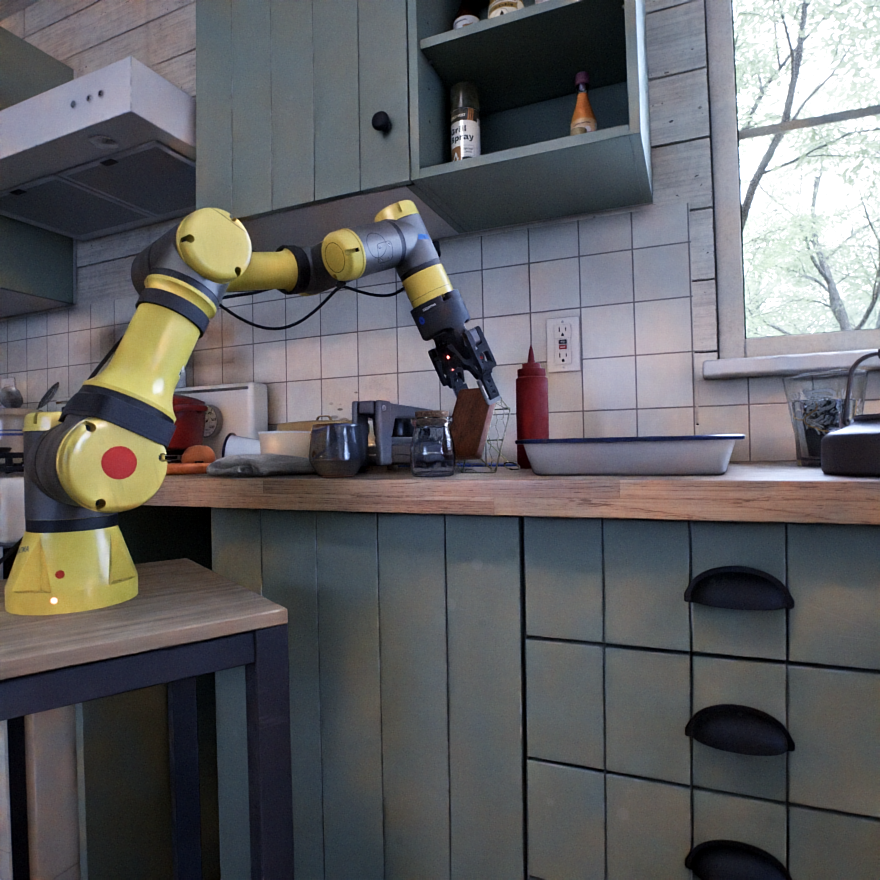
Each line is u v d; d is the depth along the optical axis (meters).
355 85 1.104
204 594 0.664
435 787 0.735
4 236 1.658
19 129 1.286
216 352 1.622
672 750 0.625
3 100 1.656
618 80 1.162
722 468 0.666
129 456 0.530
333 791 0.796
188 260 0.586
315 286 0.824
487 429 0.817
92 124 1.191
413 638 0.747
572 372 1.239
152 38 1.735
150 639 0.520
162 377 0.573
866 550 0.556
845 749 0.562
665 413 1.166
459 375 0.894
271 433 1.077
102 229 1.737
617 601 0.648
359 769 0.779
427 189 1.097
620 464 0.695
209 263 0.591
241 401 1.470
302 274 0.793
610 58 1.094
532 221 1.268
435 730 0.735
